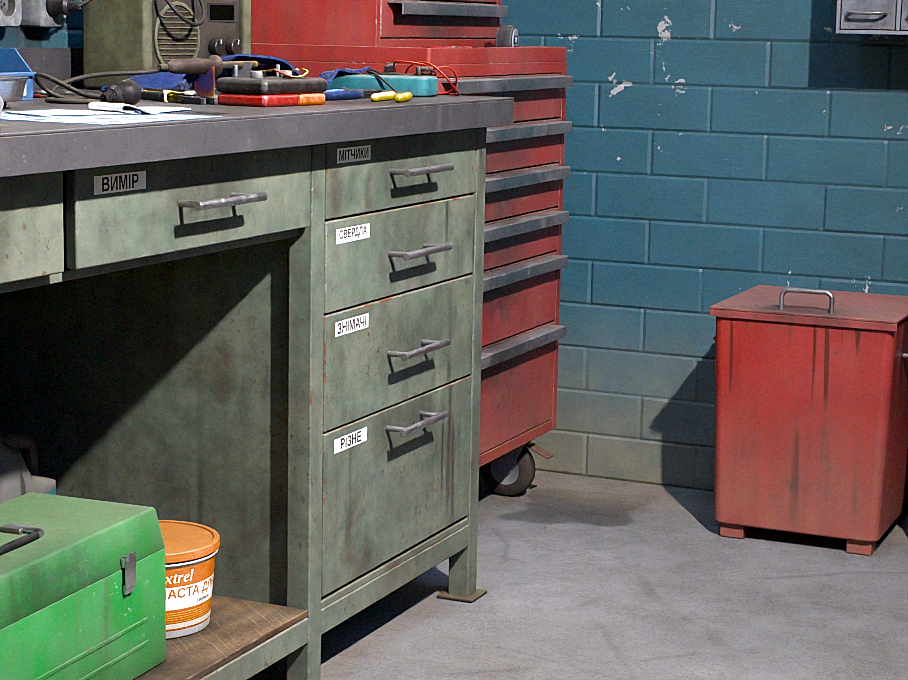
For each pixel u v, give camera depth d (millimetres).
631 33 4139
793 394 3715
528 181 3779
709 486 4212
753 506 3788
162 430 2900
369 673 2992
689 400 4206
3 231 2068
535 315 3972
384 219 2938
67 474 2986
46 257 2144
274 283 2782
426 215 3080
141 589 2497
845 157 3985
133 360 2904
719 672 3029
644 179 4174
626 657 3092
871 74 3937
